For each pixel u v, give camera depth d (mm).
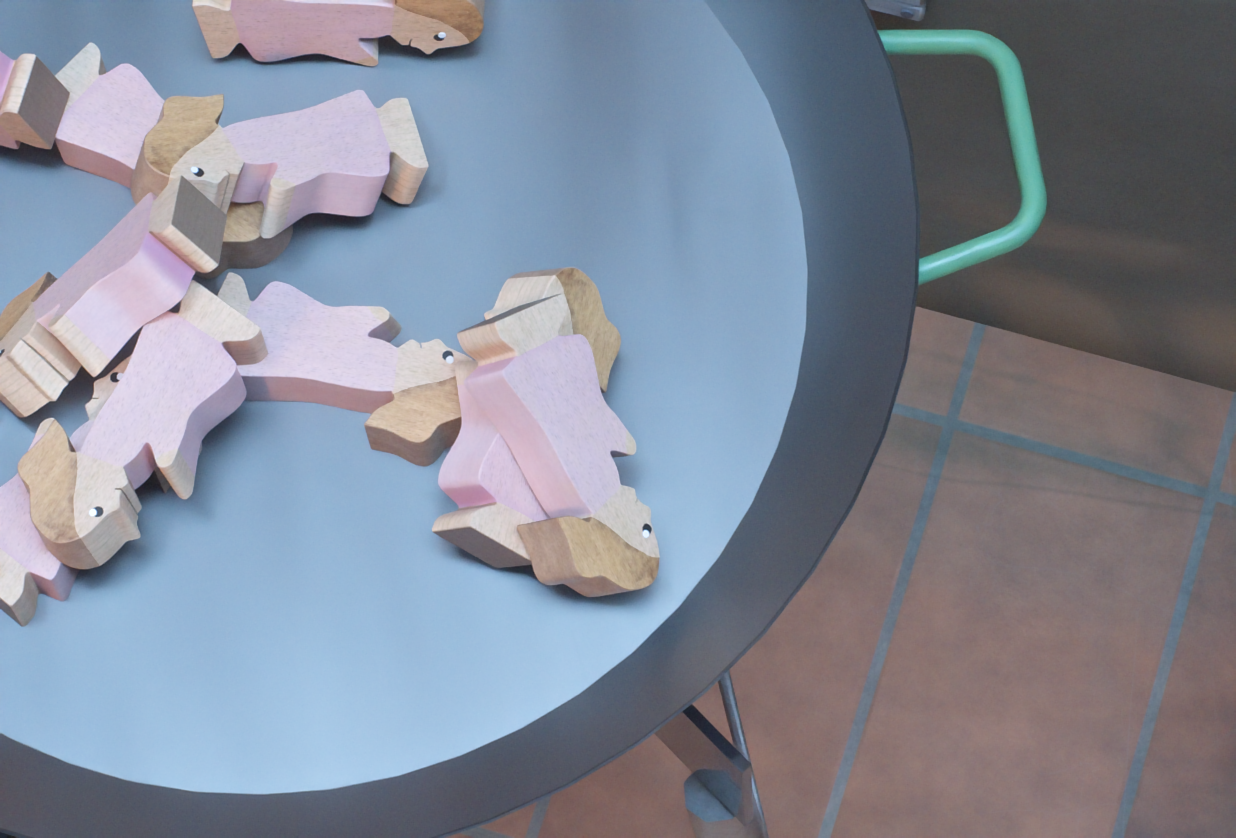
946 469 1907
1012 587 1881
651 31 1183
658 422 1132
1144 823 1831
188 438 1100
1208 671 1859
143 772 1097
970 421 1917
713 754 1107
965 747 1850
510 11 1188
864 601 1882
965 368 1928
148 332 1108
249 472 1132
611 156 1167
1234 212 1730
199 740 1100
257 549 1122
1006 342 1932
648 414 1133
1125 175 1731
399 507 1125
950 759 1848
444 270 1155
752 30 1174
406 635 1110
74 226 1167
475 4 1157
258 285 1156
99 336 1106
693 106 1172
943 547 1891
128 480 1093
